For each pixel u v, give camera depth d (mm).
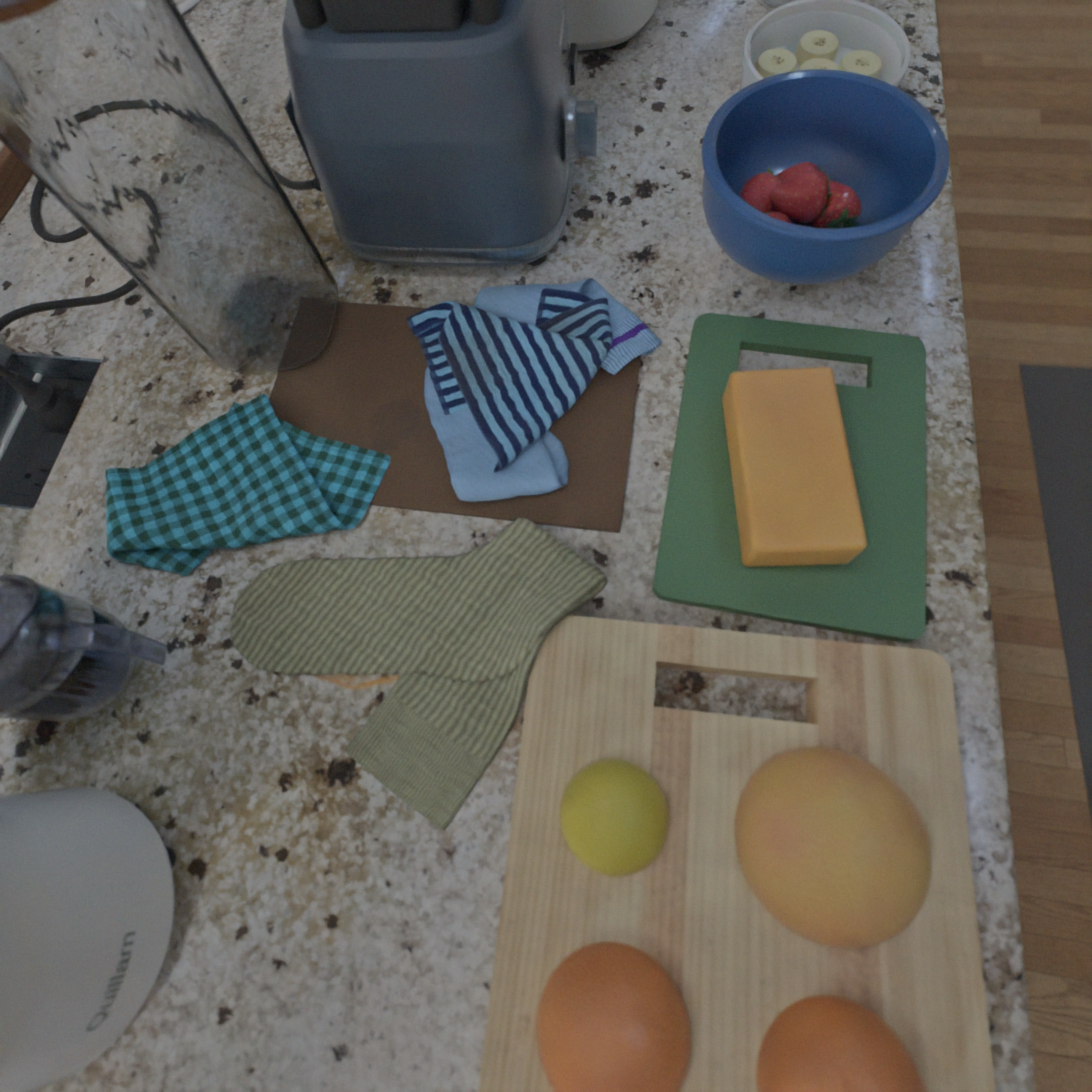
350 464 445
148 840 348
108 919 303
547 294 468
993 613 1279
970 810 344
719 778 341
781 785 315
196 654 409
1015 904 328
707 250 494
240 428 453
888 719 345
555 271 498
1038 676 1231
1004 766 352
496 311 471
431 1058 323
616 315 467
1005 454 1397
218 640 411
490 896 347
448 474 438
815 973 307
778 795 312
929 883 300
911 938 309
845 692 352
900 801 304
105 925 301
